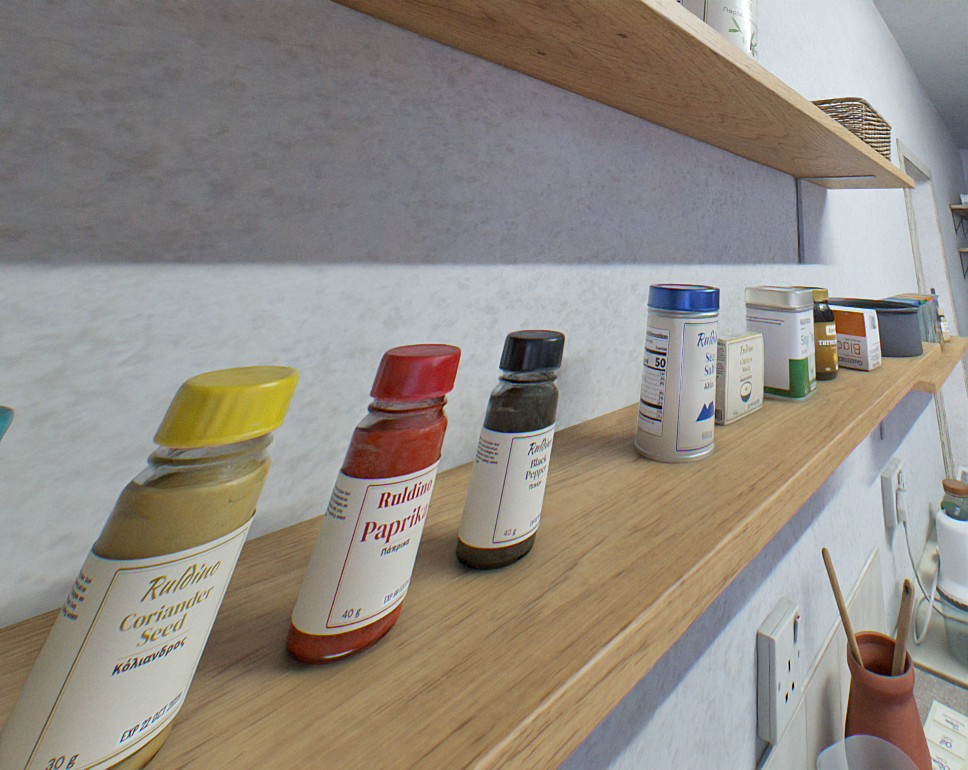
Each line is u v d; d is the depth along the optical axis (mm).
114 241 247
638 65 449
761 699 587
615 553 266
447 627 210
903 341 843
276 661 190
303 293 307
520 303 434
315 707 172
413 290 362
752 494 338
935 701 835
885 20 2767
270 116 312
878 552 993
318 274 315
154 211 261
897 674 681
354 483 213
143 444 241
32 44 239
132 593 153
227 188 287
